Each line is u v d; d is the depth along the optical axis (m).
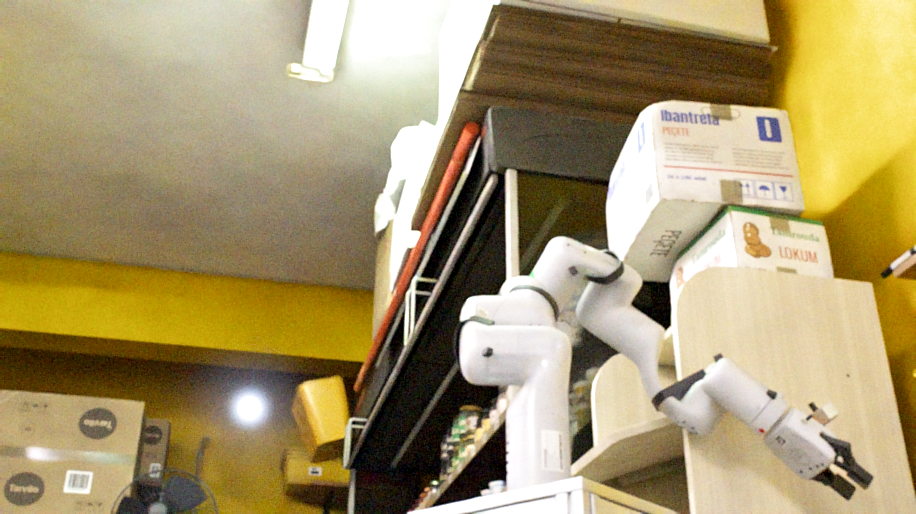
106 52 3.980
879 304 2.443
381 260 4.371
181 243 5.333
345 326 5.670
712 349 2.024
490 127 2.829
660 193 2.253
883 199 2.476
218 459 6.022
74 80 4.135
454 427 4.267
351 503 5.193
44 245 5.360
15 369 5.990
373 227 5.174
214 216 5.086
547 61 2.875
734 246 2.215
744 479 1.910
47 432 4.562
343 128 4.419
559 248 1.876
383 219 4.399
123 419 4.666
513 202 2.740
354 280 5.698
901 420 2.314
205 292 5.571
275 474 6.059
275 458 6.102
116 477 4.543
